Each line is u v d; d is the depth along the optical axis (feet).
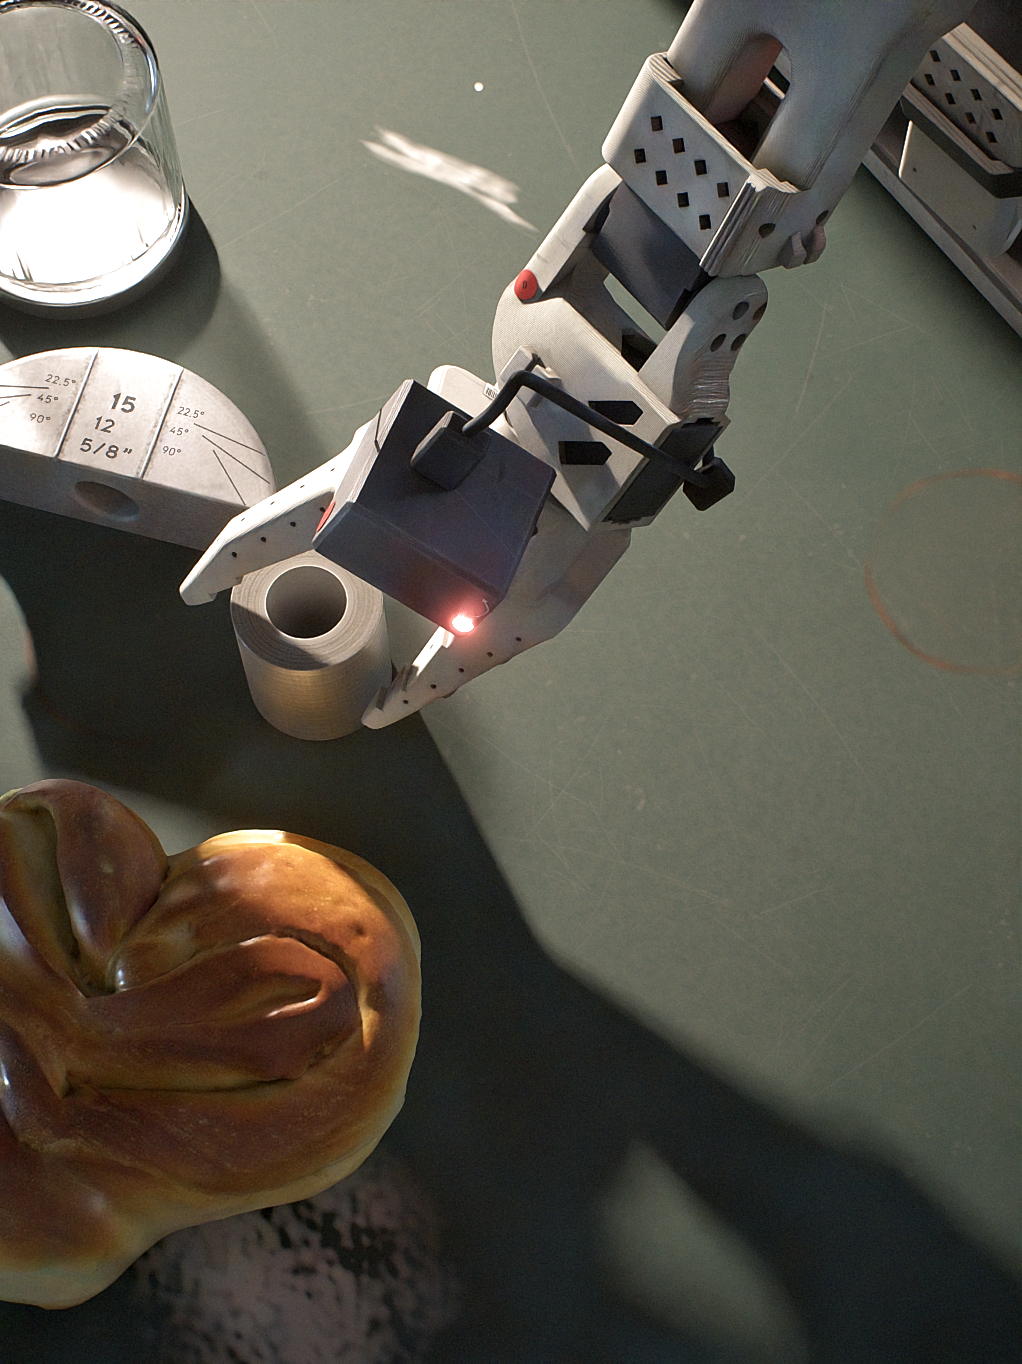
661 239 2.012
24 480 2.453
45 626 2.453
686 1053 2.266
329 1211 2.210
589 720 2.404
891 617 2.446
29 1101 2.095
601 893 2.331
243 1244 2.197
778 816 2.361
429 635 2.444
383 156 2.681
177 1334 2.167
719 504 2.500
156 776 2.385
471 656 2.252
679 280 2.011
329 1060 2.127
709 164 1.942
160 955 2.146
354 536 1.845
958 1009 2.280
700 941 2.310
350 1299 2.176
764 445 2.528
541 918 2.321
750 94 2.001
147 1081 2.117
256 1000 2.132
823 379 2.559
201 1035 2.107
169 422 2.405
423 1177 2.222
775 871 2.338
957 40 2.170
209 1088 2.125
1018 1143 2.228
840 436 2.531
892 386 2.555
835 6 1.849
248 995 2.127
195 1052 2.102
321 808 2.370
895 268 2.614
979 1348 2.153
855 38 1.845
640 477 2.067
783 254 1.984
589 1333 2.163
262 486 2.375
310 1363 2.155
